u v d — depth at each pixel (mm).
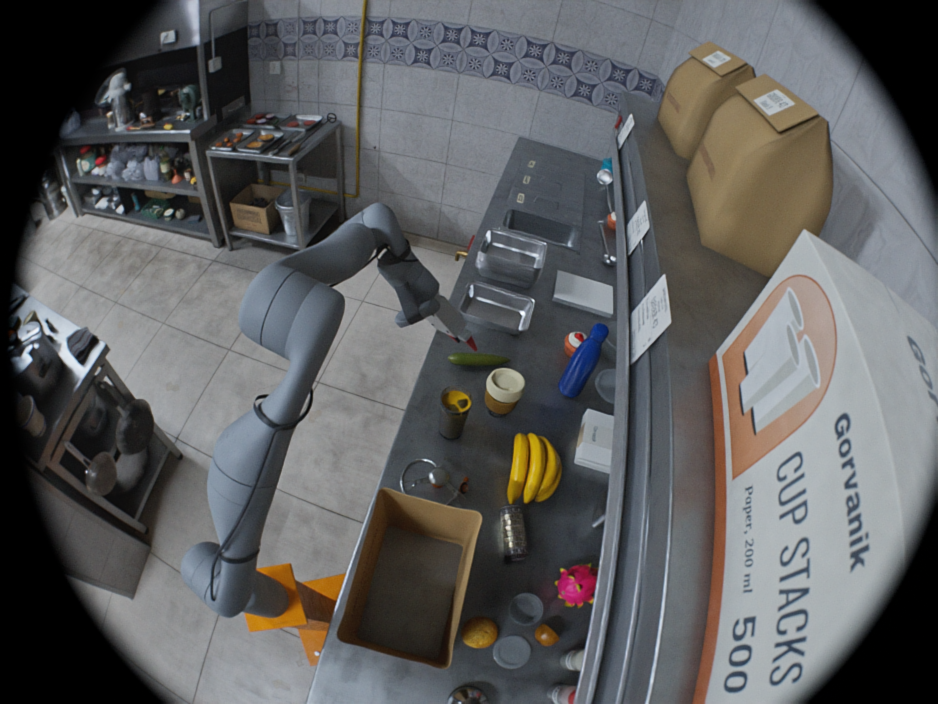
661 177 595
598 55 1756
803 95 534
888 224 336
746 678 145
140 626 1084
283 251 2633
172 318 2141
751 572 194
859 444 145
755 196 418
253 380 2015
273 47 1944
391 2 1700
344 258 551
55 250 2286
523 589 834
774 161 377
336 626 713
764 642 150
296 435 1885
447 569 840
